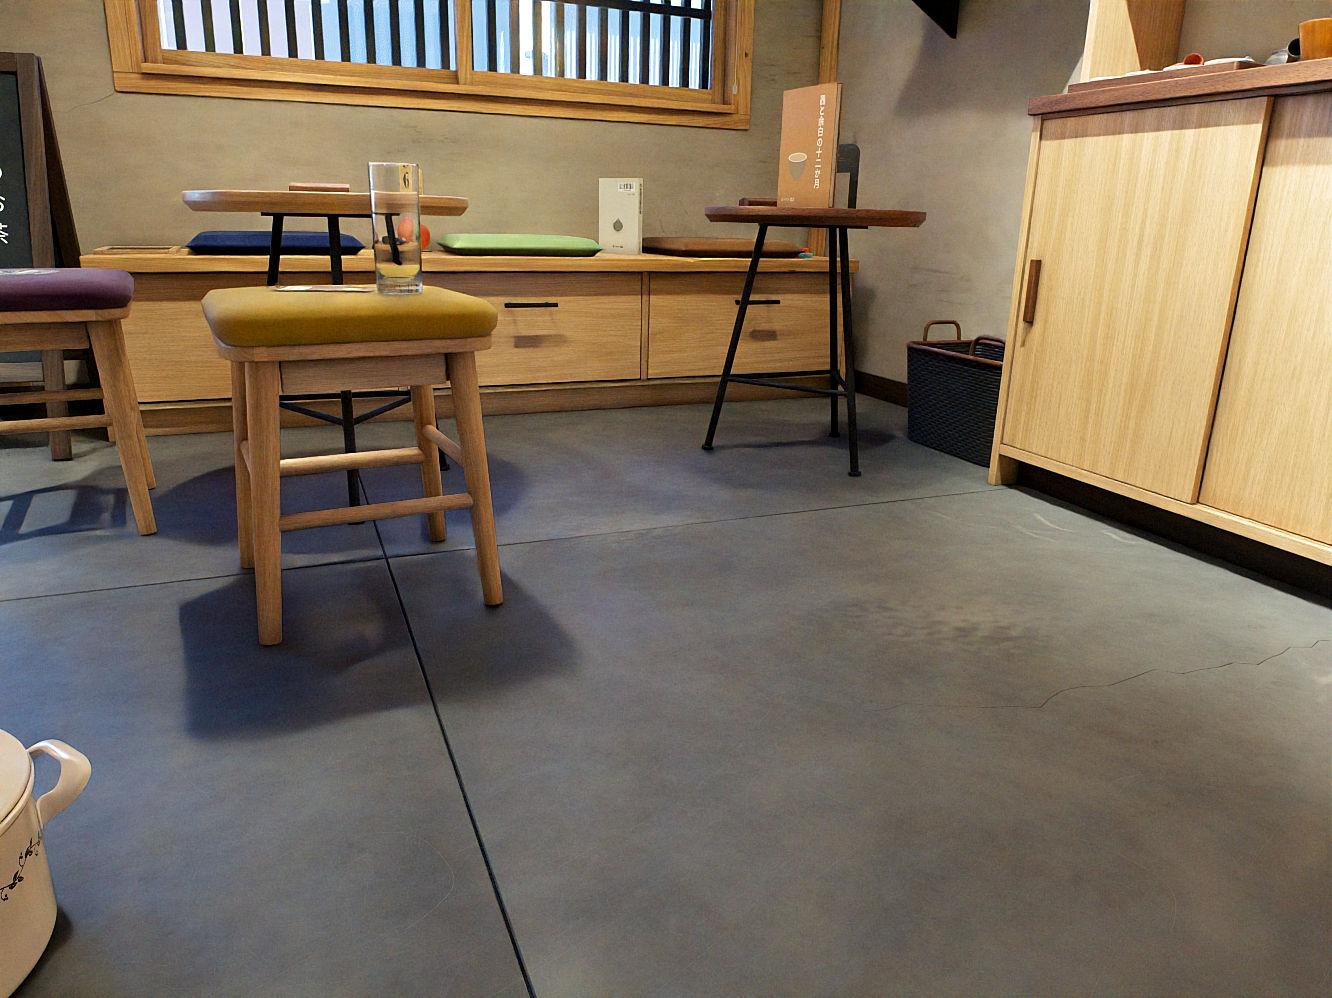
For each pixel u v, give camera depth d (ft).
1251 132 4.401
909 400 7.439
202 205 4.738
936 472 6.571
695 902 2.365
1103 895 2.417
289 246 6.966
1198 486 4.895
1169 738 3.180
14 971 1.988
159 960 2.126
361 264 7.107
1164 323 4.950
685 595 4.309
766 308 8.685
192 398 6.990
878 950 2.219
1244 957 2.211
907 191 8.575
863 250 9.306
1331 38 4.145
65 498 5.498
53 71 7.202
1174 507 4.982
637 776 2.898
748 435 7.560
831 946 2.228
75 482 5.823
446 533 5.063
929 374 7.144
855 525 5.370
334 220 4.991
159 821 2.615
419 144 8.407
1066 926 2.306
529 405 8.184
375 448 6.849
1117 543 5.169
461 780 2.858
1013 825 2.698
